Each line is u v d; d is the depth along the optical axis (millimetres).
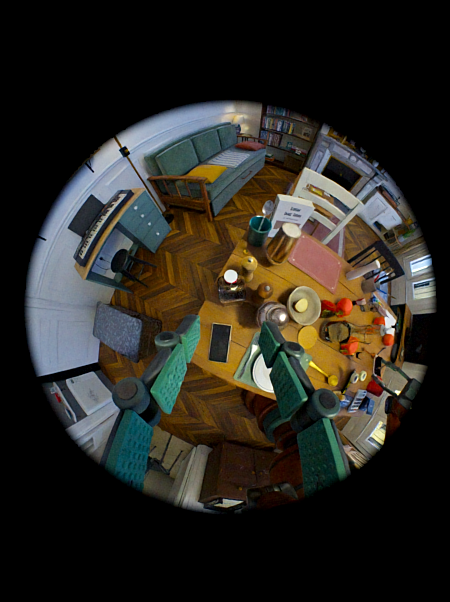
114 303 1277
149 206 852
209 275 1269
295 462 227
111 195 615
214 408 1118
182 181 877
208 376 1162
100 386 894
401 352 622
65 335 655
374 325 312
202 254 1298
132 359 851
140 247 1347
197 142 686
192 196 1052
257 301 438
